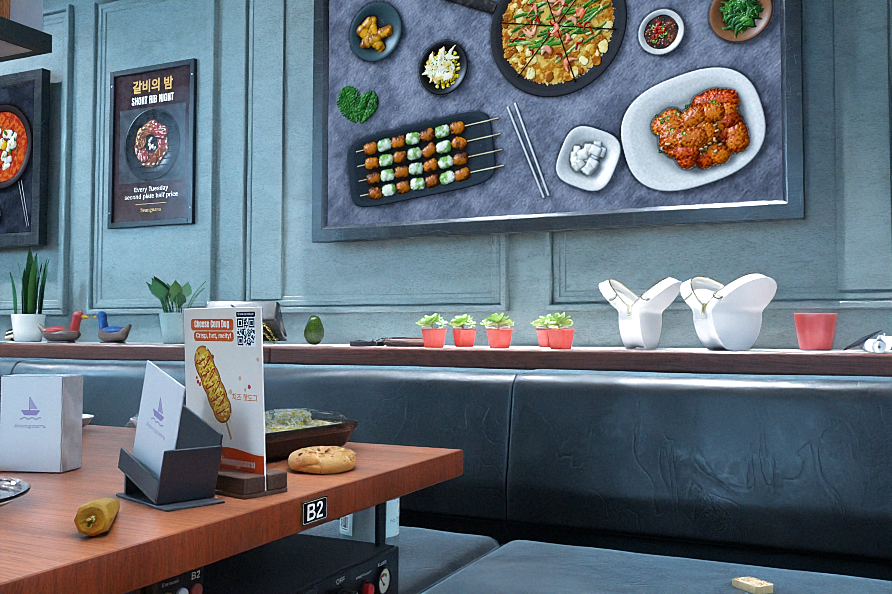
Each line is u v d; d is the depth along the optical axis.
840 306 2.386
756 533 1.777
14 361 2.819
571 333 2.393
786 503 1.757
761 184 2.446
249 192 3.279
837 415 1.750
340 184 3.040
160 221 3.455
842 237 2.402
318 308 3.110
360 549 1.299
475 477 2.044
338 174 3.045
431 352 2.373
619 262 2.681
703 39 2.529
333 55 3.074
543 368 2.236
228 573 1.169
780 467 1.775
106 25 3.645
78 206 3.675
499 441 2.038
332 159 3.058
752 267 2.515
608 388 1.960
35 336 3.472
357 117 3.021
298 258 3.189
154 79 3.511
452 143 2.861
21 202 3.722
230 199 3.333
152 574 0.789
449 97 2.873
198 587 0.930
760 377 1.881
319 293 3.144
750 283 2.159
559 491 1.955
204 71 3.412
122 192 3.562
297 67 3.224
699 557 1.903
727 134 2.490
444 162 2.871
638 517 1.879
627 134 2.614
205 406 1.069
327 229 3.036
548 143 2.719
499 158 2.788
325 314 3.129
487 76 2.817
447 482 2.073
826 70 2.451
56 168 3.740
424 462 1.272
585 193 2.662
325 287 3.134
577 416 1.974
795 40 2.407
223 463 1.048
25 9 1.387
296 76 3.224
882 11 2.381
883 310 2.366
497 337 2.449
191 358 1.085
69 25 3.709
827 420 1.756
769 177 2.437
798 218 2.388
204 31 3.420
